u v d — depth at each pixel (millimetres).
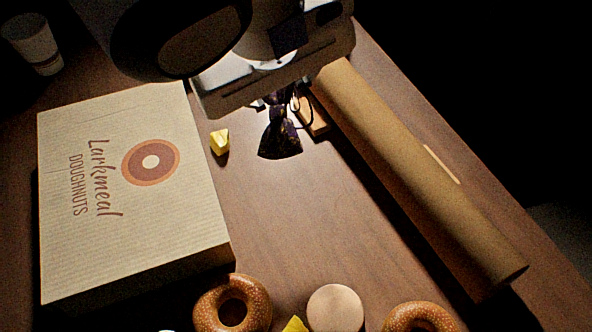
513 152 1650
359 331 563
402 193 621
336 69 733
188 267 595
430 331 552
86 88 841
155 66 314
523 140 1682
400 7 1448
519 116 1752
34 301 603
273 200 687
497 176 1590
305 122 765
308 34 428
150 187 624
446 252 572
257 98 522
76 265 558
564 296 590
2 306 600
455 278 608
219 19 315
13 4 1005
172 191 620
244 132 769
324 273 617
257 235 653
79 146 671
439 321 542
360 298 595
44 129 692
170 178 632
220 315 586
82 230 587
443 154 731
